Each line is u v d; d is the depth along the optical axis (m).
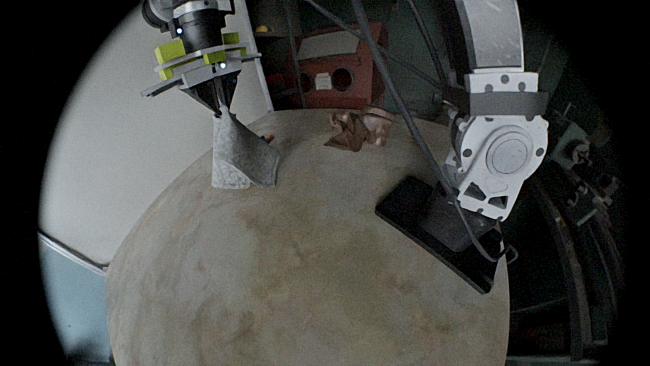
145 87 0.171
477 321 0.127
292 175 0.308
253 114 0.645
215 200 0.292
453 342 0.121
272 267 0.193
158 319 0.145
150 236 0.257
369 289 0.169
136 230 0.284
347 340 0.140
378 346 0.133
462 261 0.163
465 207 0.128
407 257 0.186
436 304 0.149
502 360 0.091
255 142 0.245
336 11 0.646
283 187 0.287
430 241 0.184
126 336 0.111
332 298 0.166
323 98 1.069
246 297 0.171
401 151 0.337
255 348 0.136
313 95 1.068
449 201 0.124
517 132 0.054
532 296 0.534
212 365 0.120
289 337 0.144
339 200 0.253
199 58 0.087
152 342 0.120
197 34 0.058
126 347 0.099
